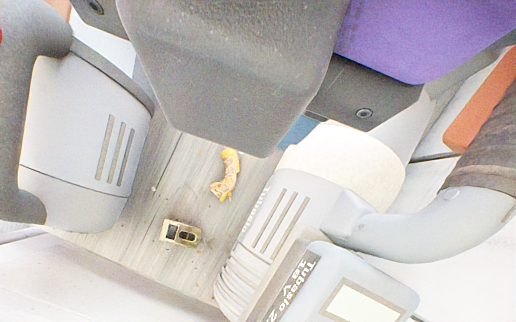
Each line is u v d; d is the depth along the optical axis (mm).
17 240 290
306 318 125
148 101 180
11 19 101
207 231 290
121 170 186
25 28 105
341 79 54
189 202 274
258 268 199
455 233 96
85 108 149
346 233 148
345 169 166
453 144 117
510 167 86
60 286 247
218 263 308
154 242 285
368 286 123
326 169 171
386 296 127
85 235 270
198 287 316
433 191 246
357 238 142
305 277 128
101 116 157
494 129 92
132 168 201
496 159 89
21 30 104
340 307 124
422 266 220
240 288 205
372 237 130
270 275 180
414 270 225
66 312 222
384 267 257
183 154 255
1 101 108
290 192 187
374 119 64
